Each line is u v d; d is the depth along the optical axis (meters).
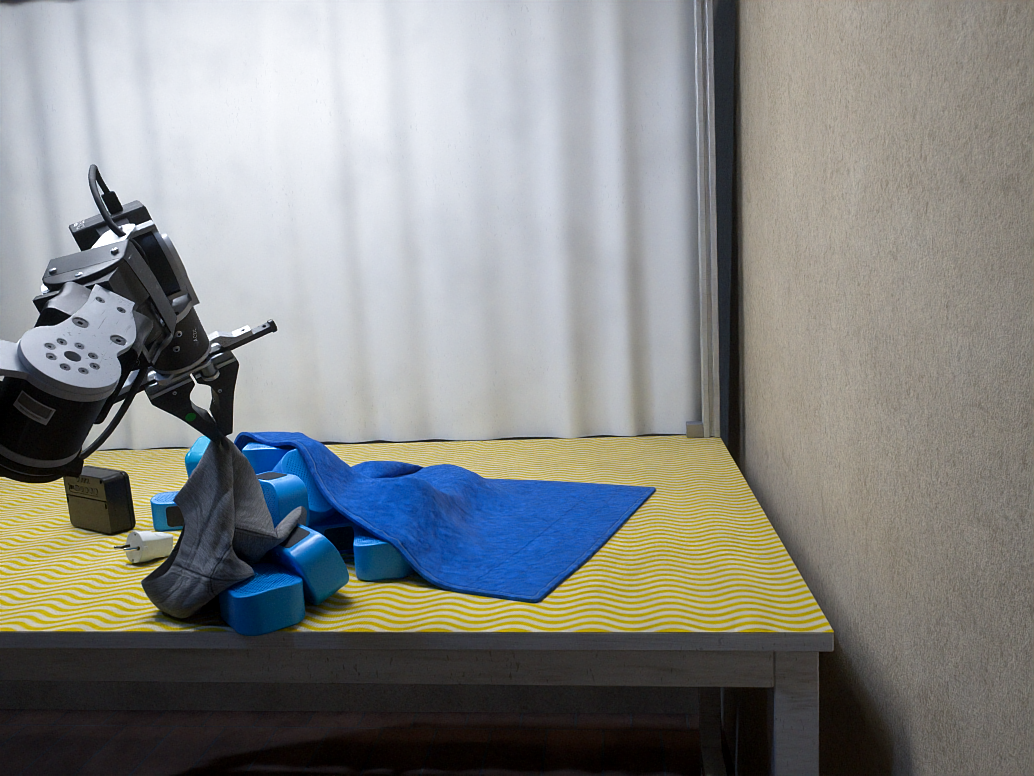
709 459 1.373
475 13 1.517
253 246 1.632
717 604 0.796
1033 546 0.492
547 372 1.601
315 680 0.800
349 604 0.842
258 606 0.773
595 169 1.542
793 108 1.071
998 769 0.549
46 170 1.652
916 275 0.664
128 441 1.715
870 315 0.785
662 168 1.526
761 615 0.767
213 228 1.634
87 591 0.916
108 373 0.524
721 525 1.031
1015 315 0.504
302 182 1.609
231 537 0.799
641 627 0.755
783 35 1.115
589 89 1.522
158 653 0.815
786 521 1.208
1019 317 0.499
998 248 0.523
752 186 1.390
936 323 0.627
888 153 0.719
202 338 0.764
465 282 1.586
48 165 1.648
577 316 1.572
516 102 1.534
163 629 0.804
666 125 1.512
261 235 1.627
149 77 1.604
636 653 0.760
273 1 1.556
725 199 1.709
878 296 0.760
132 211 0.755
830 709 0.990
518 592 0.840
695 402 1.572
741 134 1.483
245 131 1.602
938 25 0.604
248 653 0.804
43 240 1.681
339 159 1.582
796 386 1.111
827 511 0.971
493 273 1.585
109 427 0.648
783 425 1.205
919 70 0.643
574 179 1.540
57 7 1.604
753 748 1.595
